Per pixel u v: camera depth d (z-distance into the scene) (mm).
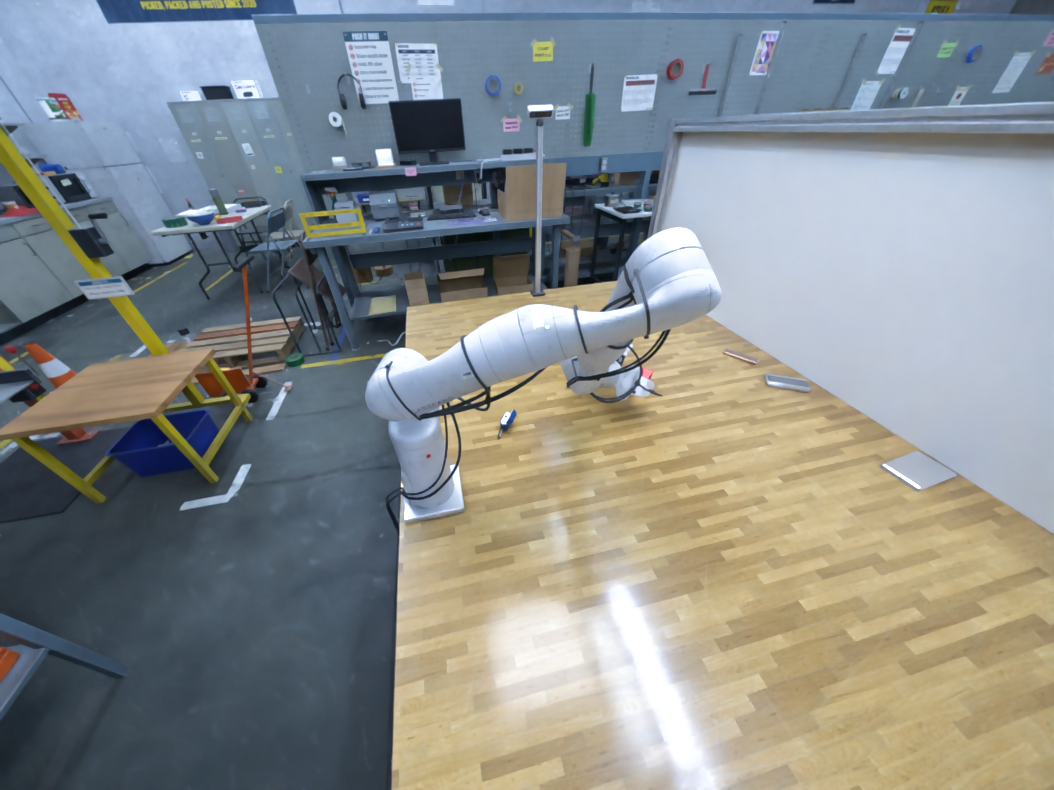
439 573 616
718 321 1318
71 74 4265
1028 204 592
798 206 964
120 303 1690
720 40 2621
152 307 3750
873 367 854
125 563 1450
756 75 2806
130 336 3197
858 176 819
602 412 939
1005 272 629
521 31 2370
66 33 4069
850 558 606
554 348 447
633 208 2823
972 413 700
